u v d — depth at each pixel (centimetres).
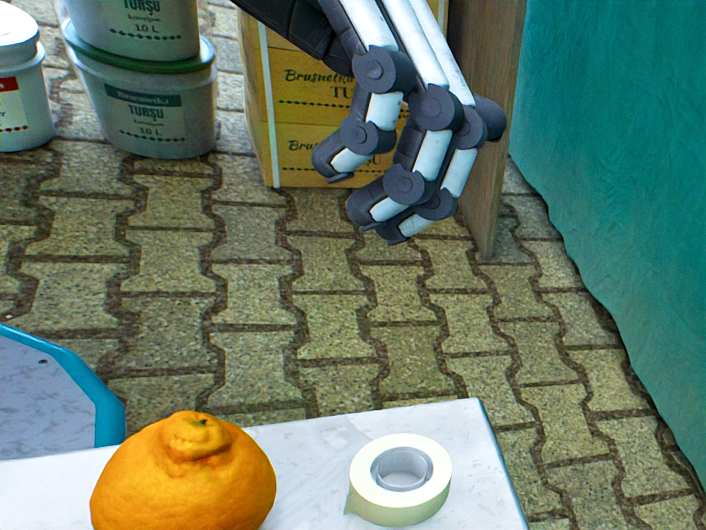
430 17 39.1
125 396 140.9
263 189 195.7
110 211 175.0
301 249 182.7
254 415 144.5
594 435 163.6
